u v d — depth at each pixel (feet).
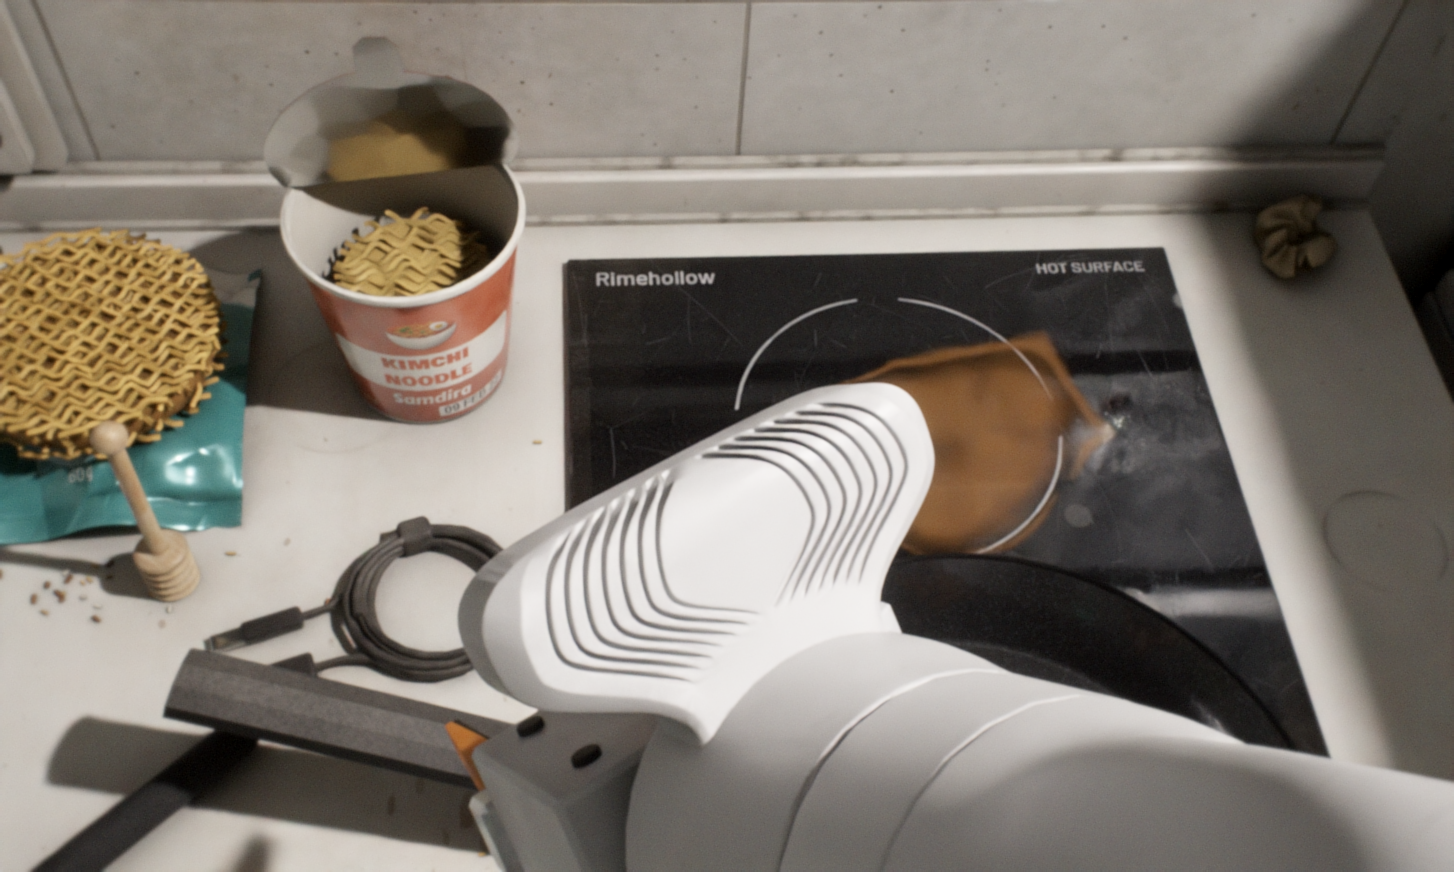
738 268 2.491
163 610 2.098
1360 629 2.180
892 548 0.913
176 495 2.156
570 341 2.385
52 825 1.922
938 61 2.377
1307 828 0.456
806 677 0.842
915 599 2.045
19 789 1.947
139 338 2.163
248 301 2.359
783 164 2.509
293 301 2.422
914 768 0.712
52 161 2.385
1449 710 2.115
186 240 2.484
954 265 2.519
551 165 2.474
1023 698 0.734
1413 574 2.238
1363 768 0.474
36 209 2.452
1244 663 2.118
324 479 2.232
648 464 2.256
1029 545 2.210
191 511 2.175
